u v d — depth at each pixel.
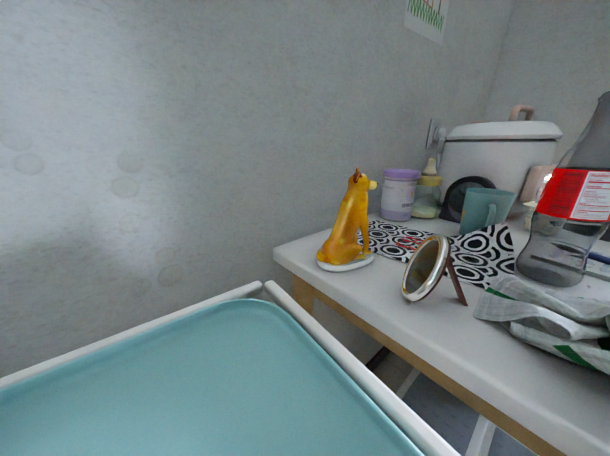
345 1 0.360
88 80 0.204
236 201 0.332
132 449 0.110
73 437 0.115
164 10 0.224
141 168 0.247
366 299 0.249
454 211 0.490
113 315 0.268
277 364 0.152
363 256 0.314
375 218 0.516
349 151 0.467
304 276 0.318
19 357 0.224
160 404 0.129
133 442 0.113
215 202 0.311
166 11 0.225
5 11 0.167
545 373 0.168
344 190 0.492
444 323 0.215
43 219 0.209
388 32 0.446
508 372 0.169
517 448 0.582
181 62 0.244
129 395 0.134
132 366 0.151
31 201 0.201
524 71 0.877
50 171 0.204
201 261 0.321
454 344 0.193
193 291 0.326
